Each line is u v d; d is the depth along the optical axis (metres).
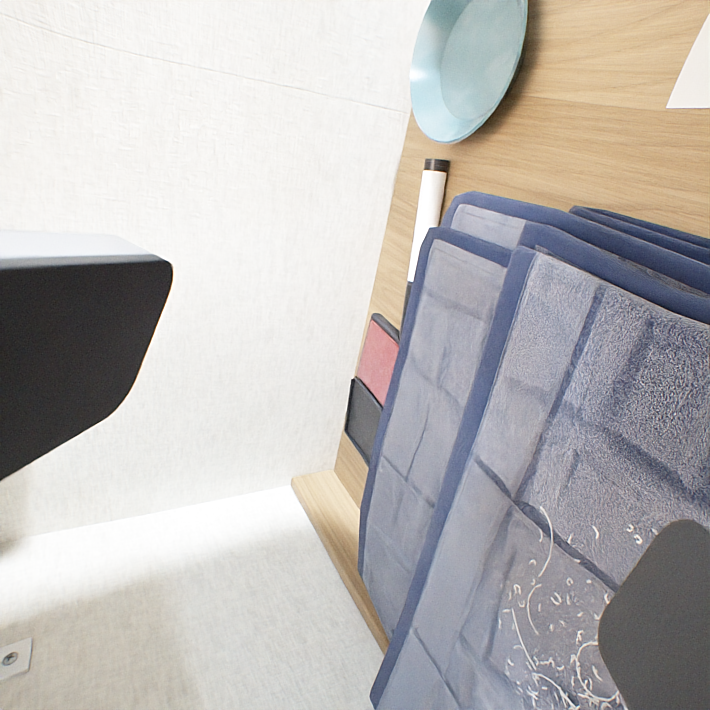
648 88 0.240
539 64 0.292
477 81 0.329
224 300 0.405
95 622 0.372
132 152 0.328
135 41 0.301
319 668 0.374
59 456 0.403
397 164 0.420
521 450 0.199
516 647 0.203
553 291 0.178
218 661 0.364
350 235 0.431
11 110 0.290
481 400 0.216
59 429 0.054
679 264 0.170
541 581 0.192
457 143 0.356
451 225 0.270
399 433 0.306
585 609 0.177
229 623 0.392
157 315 0.065
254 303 0.419
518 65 0.287
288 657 0.377
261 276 0.410
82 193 0.325
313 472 0.549
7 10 0.274
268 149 0.366
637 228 0.214
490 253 0.236
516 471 0.201
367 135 0.396
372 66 0.373
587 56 0.266
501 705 0.212
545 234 0.194
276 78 0.347
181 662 0.358
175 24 0.306
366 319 0.477
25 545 0.417
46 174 0.311
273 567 0.445
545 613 0.191
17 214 0.314
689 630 0.057
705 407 0.137
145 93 0.315
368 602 0.417
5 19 0.275
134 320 0.059
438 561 0.247
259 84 0.343
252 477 0.511
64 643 0.355
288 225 0.401
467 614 0.229
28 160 0.304
